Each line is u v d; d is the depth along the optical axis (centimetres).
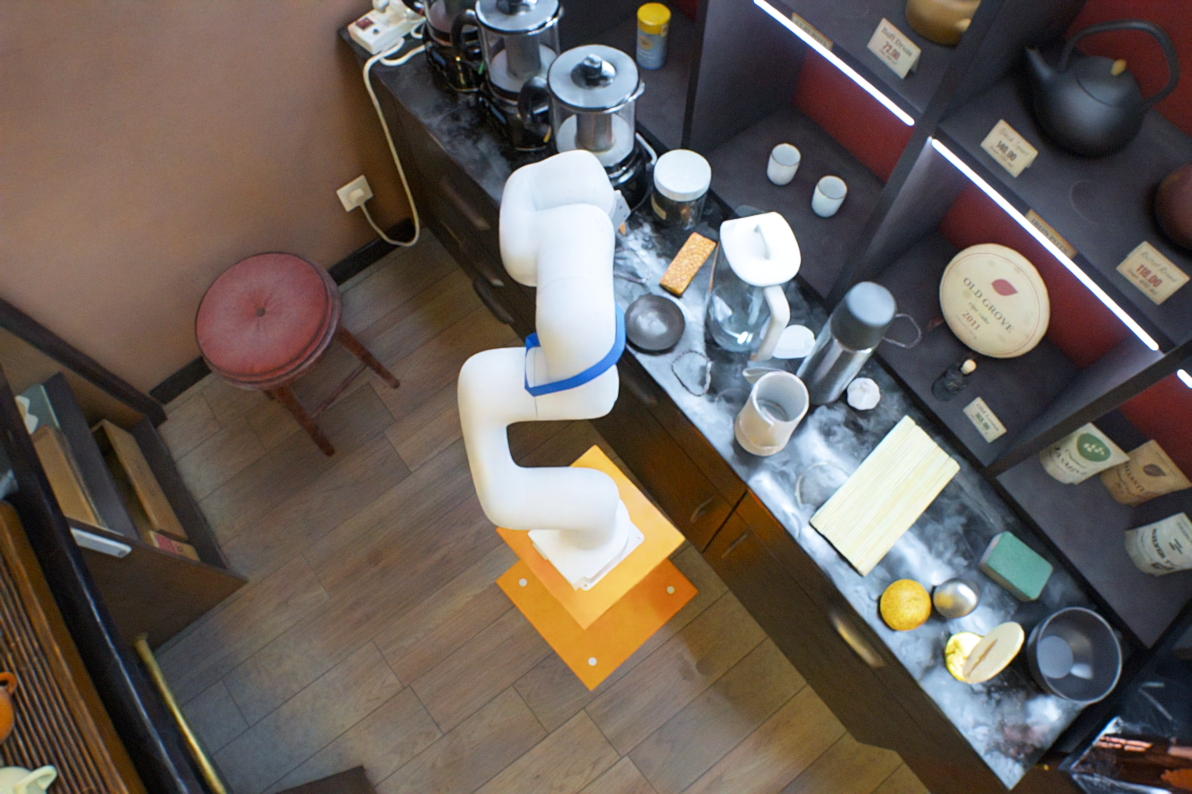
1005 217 106.7
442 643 175.4
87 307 156.1
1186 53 70.4
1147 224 70.9
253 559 183.0
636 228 124.6
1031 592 98.4
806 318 118.0
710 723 167.8
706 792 162.2
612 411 157.6
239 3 126.3
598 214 76.4
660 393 121.5
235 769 164.4
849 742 165.3
